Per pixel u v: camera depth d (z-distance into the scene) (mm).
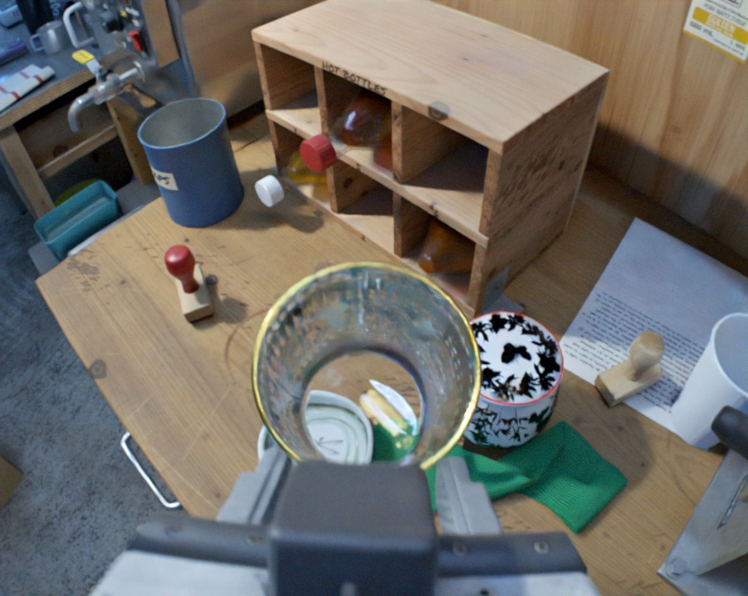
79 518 1273
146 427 470
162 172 568
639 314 529
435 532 95
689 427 423
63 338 1648
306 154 466
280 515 98
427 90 414
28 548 1210
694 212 604
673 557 367
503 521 409
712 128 521
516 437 408
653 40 511
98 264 601
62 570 1180
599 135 649
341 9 531
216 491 432
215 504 425
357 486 111
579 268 571
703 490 409
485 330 412
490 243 454
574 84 421
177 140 631
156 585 100
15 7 1194
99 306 561
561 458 435
